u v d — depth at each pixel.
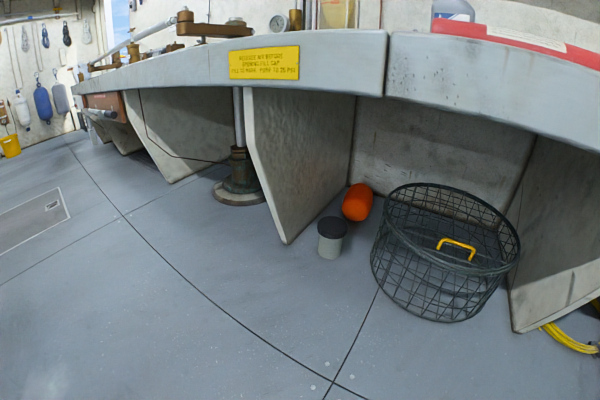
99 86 0.875
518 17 0.482
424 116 0.825
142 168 1.339
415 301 0.568
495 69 0.182
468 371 0.369
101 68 1.425
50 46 1.873
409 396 0.349
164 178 1.217
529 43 0.182
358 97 0.947
